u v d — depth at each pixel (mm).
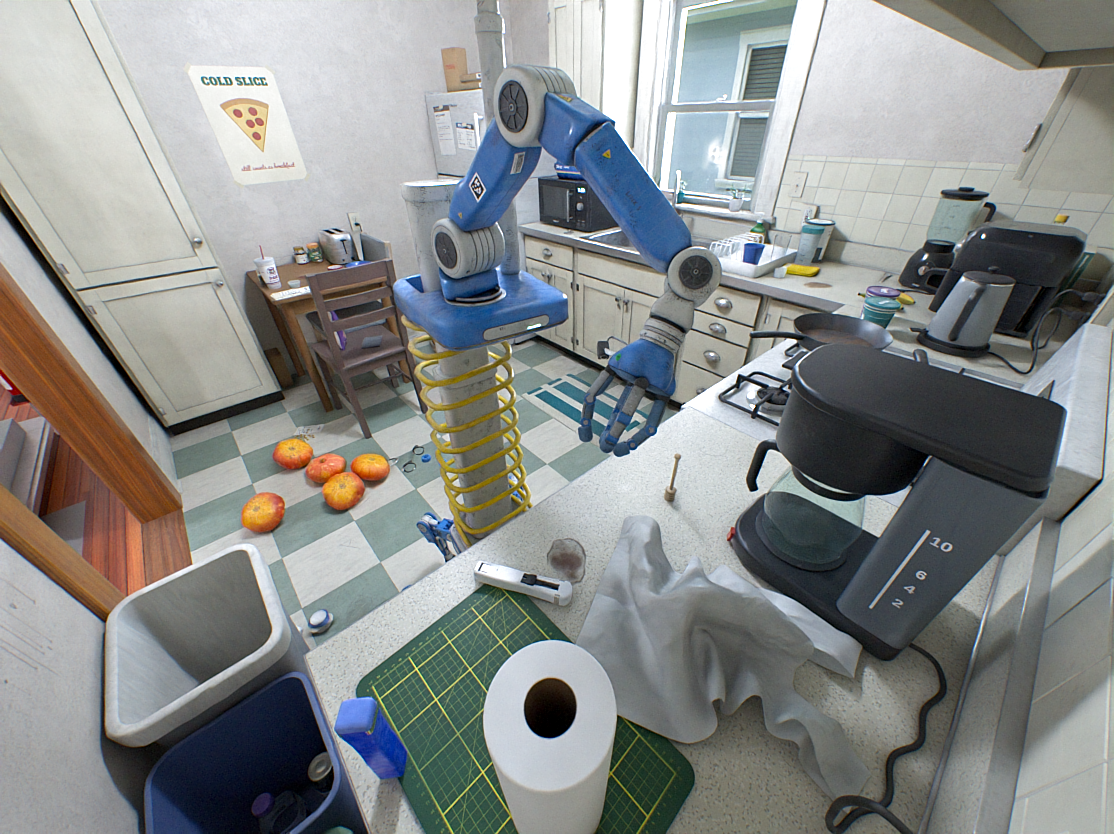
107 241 1919
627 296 2487
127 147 1841
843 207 2023
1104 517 499
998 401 460
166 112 2154
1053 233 1246
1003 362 1229
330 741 857
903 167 1808
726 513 761
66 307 1912
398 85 2774
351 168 2797
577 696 315
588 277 2667
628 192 552
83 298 1939
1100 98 865
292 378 3022
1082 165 915
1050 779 333
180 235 2073
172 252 2080
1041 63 456
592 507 775
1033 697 420
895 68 1709
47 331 1500
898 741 478
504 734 296
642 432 593
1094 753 308
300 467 2205
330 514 1961
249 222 2563
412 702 511
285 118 2469
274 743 1009
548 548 701
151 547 1805
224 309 2315
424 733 485
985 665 509
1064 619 451
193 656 1156
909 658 552
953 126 1654
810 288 1787
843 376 507
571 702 334
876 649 543
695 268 538
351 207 2893
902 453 464
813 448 512
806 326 1341
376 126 2790
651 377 548
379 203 2999
